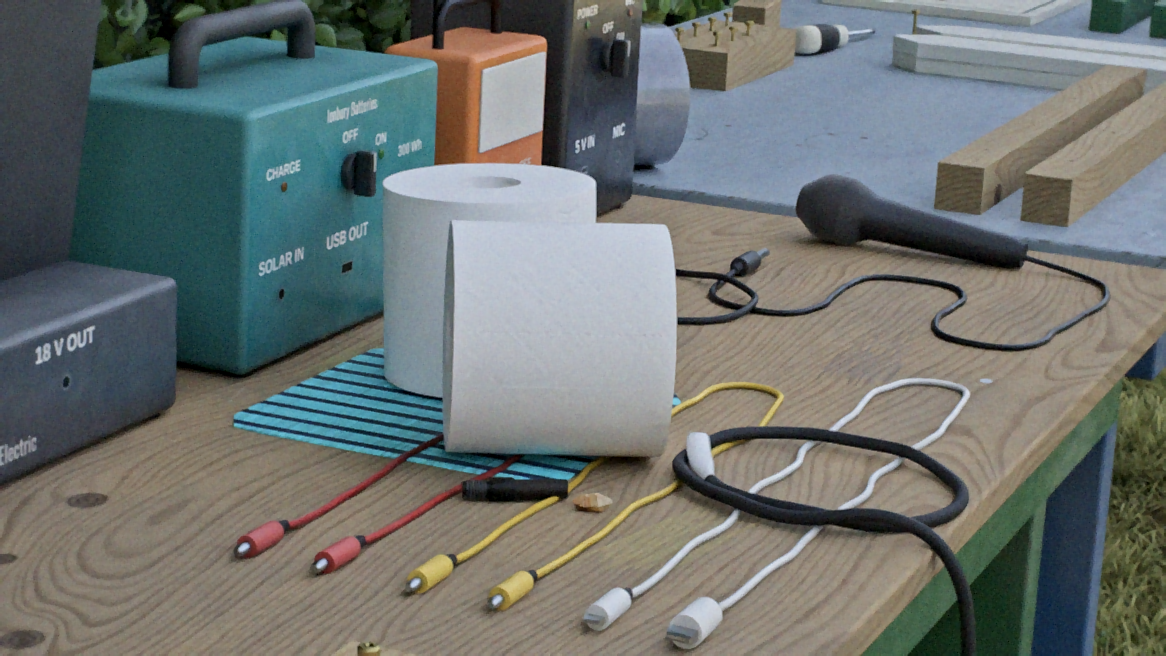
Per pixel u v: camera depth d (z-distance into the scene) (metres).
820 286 1.830
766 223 2.015
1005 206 2.121
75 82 1.428
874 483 1.403
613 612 1.186
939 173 2.089
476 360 1.350
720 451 1.446
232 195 1.506
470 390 1.354
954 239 1.912
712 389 1.558
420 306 1.502
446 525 1.311
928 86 2.669
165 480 1.355
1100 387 1.646
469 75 1.755
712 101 2.519
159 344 1.438
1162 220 2.101
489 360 1.350
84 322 1.367
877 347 1.681
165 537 1.273
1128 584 3.410
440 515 1.325
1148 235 2.044
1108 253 1.993
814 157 2.277
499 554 1.274
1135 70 2.593
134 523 1.290
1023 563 1.907
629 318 1.357
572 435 1.379
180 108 1.509
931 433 1.505
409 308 1.508
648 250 1.378
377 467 1.393
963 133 2.425
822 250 1.936
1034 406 1.570
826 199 1.936
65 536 1.267
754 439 1.477
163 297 1.434
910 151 2.327
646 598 1.227
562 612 1.204
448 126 1.769
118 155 1.531
